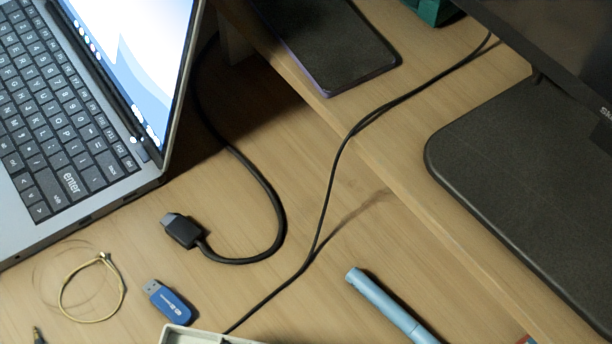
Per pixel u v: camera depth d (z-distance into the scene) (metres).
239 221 0.648
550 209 0.523
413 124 0.579
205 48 0.753
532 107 0.574
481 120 0.566
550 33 0.445
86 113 0.691
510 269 0.511
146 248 0.632
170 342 0.507
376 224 0.648
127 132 0.679
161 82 0.601
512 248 0.509
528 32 0.459
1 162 0.659
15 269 0.620
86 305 0.603
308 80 0.603
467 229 0.528
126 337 0.588
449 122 0.581
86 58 0.720
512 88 0.584
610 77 0.425
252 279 0.618
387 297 0.595
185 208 0.655
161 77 0.599
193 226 0.633
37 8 0.767
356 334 0.592
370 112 0.585
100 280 0.615
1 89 0.704
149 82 0.620
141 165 0.659
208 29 0.775
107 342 0.585
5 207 0.634
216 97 0.724
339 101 0.591
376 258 0.630
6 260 0.609
